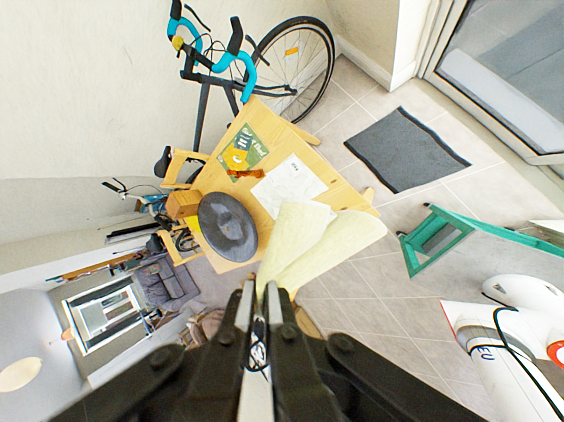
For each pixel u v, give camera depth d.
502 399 0.201
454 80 0.666
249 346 0.056
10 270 1.481
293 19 0.549
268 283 0.088
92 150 0.881
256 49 0.431
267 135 0.565
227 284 2.533
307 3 0.648
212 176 0.821
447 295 0.496
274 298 0.074
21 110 0.564
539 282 0.363
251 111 0.583
